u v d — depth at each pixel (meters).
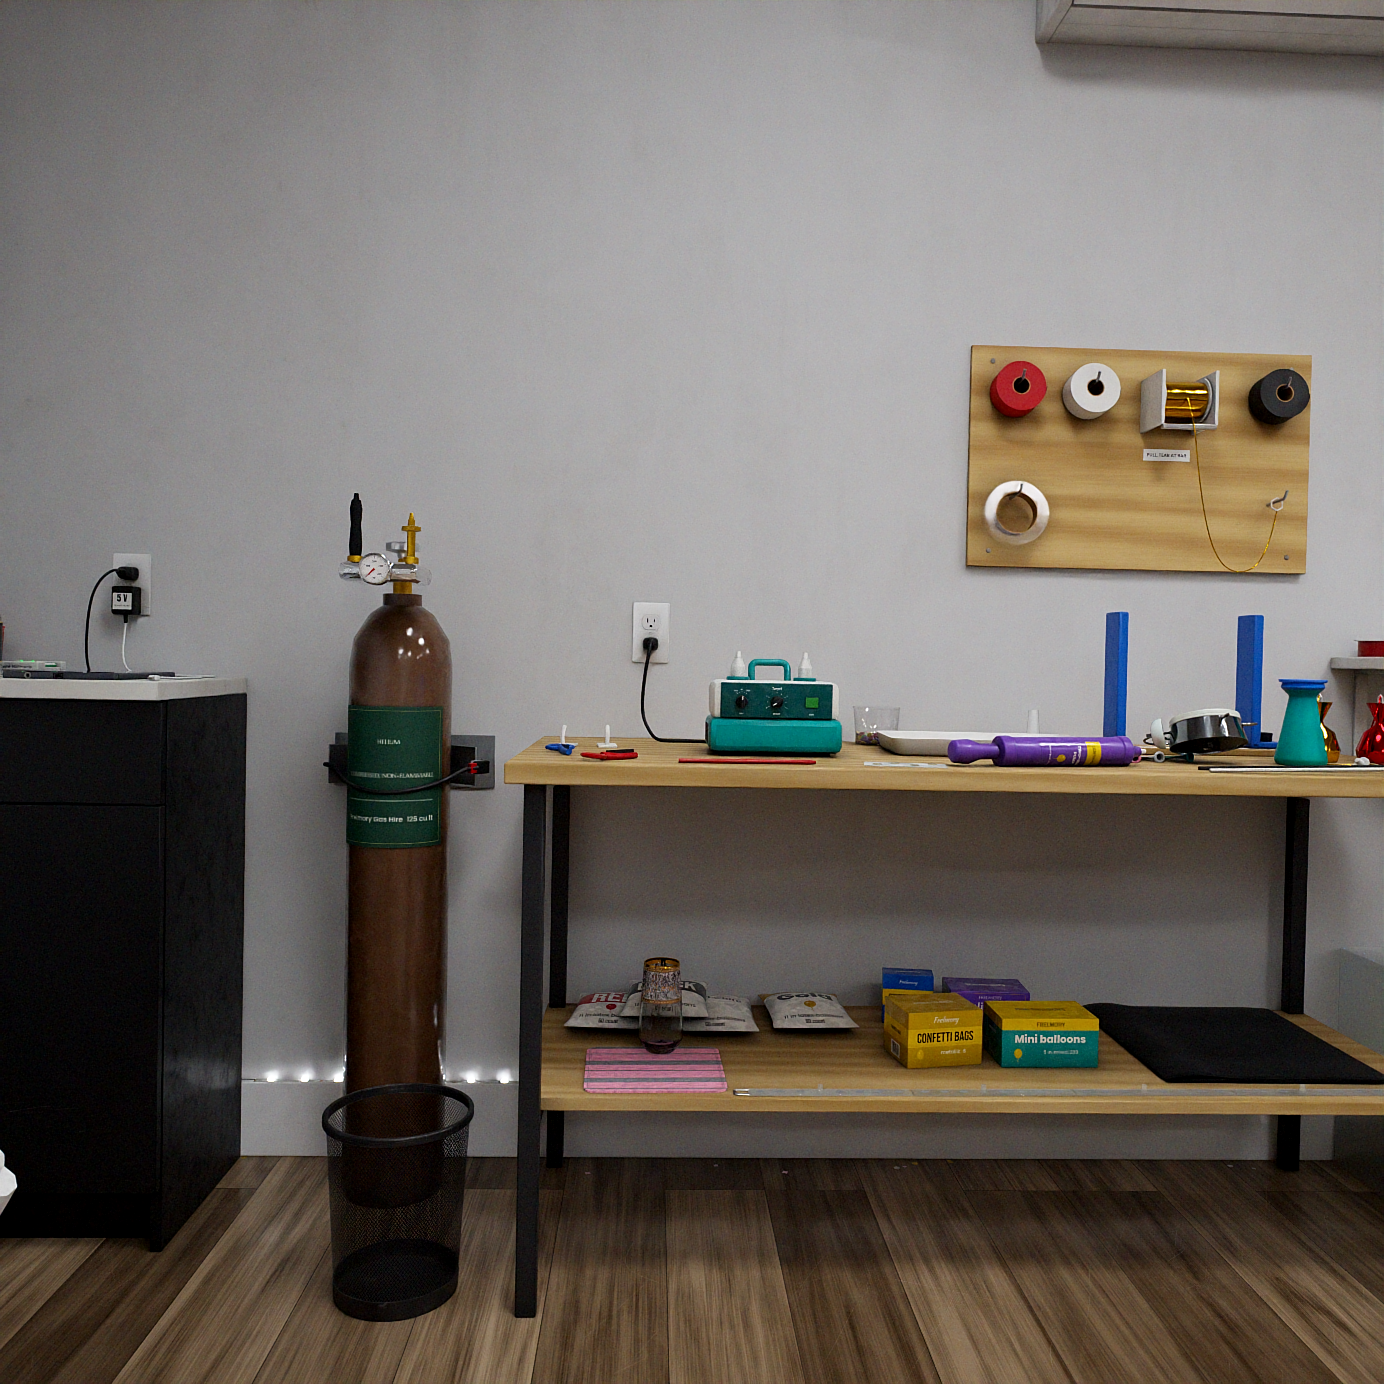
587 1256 1.828
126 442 2.151
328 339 2.161
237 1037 2.135
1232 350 2.225
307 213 2.156
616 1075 1.787
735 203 2.185
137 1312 1.648
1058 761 1.720
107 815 1.781
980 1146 2.218
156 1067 1.790
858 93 2.191
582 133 2.173
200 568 2.159
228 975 2.083
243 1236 1.869
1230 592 2.233
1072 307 2.212
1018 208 2.205
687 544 2.192
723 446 2.192
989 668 2.218
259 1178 2.077
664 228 2.181
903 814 2.216
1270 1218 2.002
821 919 2.214
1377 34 2.150
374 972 1.963
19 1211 1.850
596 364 2.181
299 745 2.172
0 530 2.145
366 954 1.966
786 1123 2.204
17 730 1.773
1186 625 2.231
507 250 2.171
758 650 2.201
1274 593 2.236
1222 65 2.216
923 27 2.193
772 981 2.212
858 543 2.205
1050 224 2.208
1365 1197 2.090
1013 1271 1.809
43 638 2.151
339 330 2.162
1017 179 2.205
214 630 2.162
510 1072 2.196
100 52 2.137
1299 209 2.226
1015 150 2.203
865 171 2.193
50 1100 1.784
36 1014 1.782
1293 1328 1.667
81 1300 1.676
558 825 2.132
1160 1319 1.683
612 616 2.189
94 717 1.777
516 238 2.171
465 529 2.176
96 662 2.155
